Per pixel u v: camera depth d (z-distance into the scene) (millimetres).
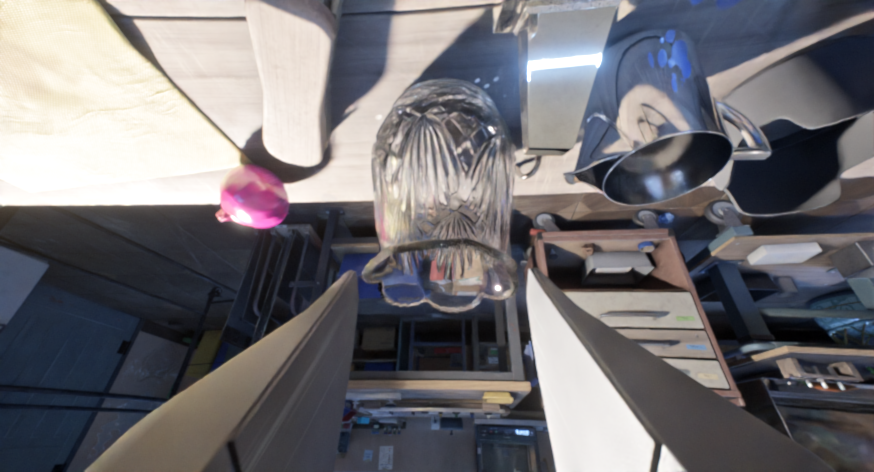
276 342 86
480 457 2583
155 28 252
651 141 200
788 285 1746
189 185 392
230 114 308
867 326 2386
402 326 3142
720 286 1640
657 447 59
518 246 1991
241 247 2063
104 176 382
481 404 1478
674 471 57
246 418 65
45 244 2075
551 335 102
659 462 60
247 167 336
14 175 384
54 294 2581
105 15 244
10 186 406
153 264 2270
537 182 373
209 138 330
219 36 253
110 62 270
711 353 1311
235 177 329
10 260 2015
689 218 1735
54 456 2619
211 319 3208
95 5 241
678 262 1493
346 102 293
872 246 1474
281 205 348
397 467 3063
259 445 68
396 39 249
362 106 295
